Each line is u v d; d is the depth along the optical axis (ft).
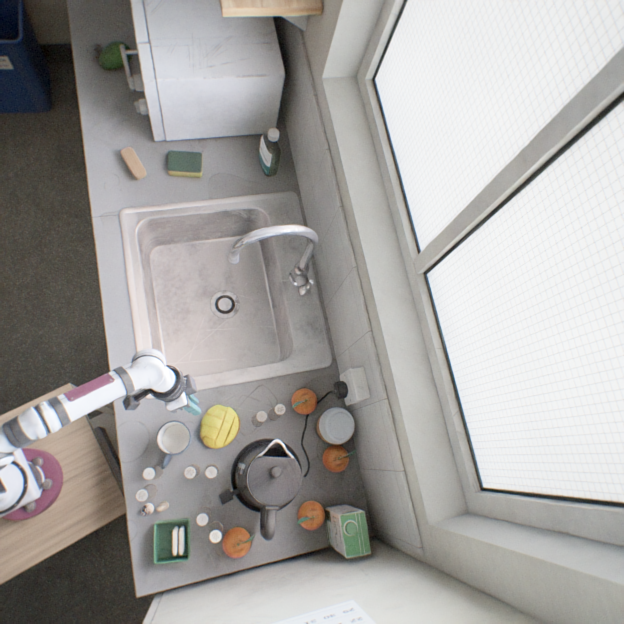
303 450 4.490
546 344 2.449
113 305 4.525
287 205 5.078
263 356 5.219
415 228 3.629
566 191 2.173
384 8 3.409
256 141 5.207
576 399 2.307
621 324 1.998
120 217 4.729
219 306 5.257
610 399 2.112
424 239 3.519
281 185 5.131
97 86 5.038
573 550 2.161
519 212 2.494
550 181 2.256
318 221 4.636
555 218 2.261
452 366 3.406
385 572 3.389
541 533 2.520
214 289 5.304
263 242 5.372
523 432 2.739
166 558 4.073
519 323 2.628
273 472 3.650
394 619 2.552
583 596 1.912
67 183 7.802
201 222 5.064
